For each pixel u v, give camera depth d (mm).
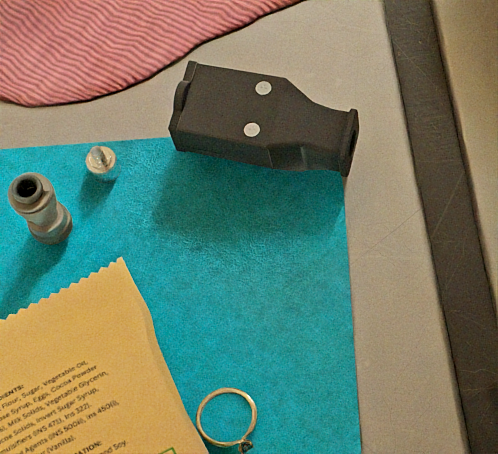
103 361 435
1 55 508
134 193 495
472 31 525
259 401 467
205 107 473
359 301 484
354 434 463
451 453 464
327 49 521
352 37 524
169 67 517
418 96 520
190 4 523
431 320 482
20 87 509
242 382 469
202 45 521
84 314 453
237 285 482
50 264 484
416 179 503
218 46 521
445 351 478
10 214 491
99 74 512
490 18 528
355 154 505
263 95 475
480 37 525
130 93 513
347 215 496
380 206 498
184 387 468
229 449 461
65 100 510
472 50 522
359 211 497
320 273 485
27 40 510
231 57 519
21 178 454
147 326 447
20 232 488
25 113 509
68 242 487
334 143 475
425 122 516
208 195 495
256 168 499
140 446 423
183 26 520
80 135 506
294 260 486
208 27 520
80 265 484
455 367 481
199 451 427
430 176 508
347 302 481
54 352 441
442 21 527
